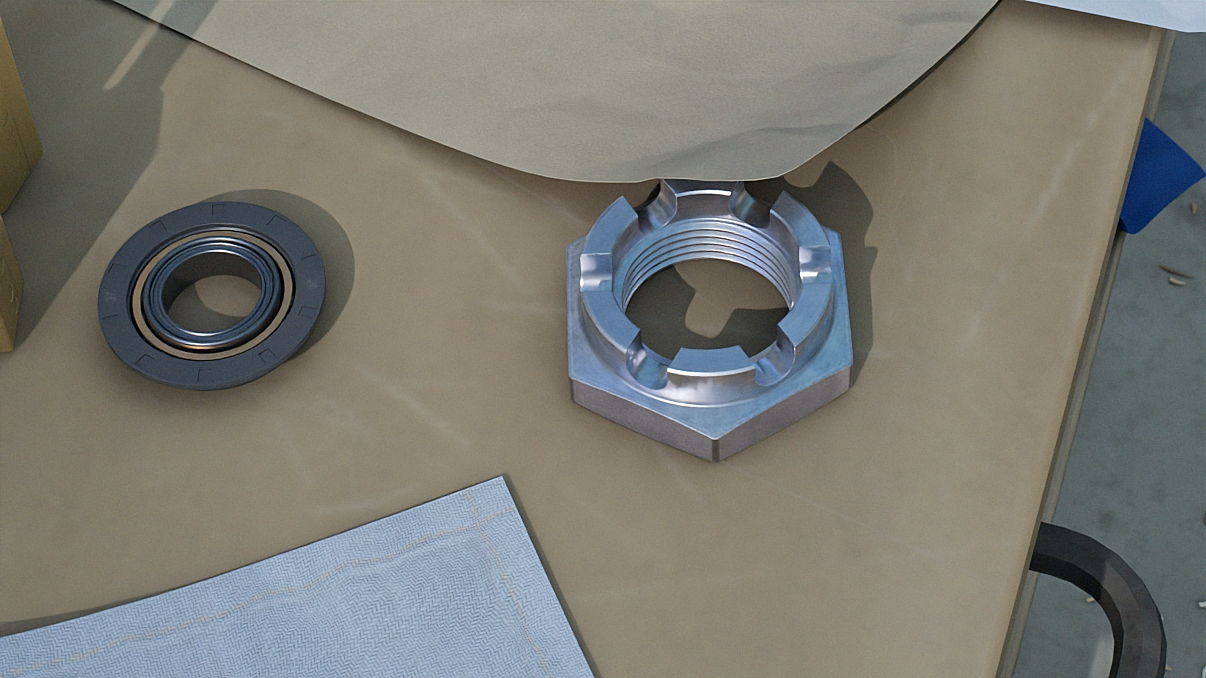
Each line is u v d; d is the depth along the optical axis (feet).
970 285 1.501
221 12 1.638
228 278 1.514
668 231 1.485
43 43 1.629
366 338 1.486
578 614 1.374
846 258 1.515
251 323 1.464
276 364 1.449
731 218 1.486
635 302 1.498
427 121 1.572
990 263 1.511
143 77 1.610
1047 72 1.600
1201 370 4.838
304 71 1.605
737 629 1.367
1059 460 3.883
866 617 1.370
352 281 1.511
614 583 1.385
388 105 1.583
